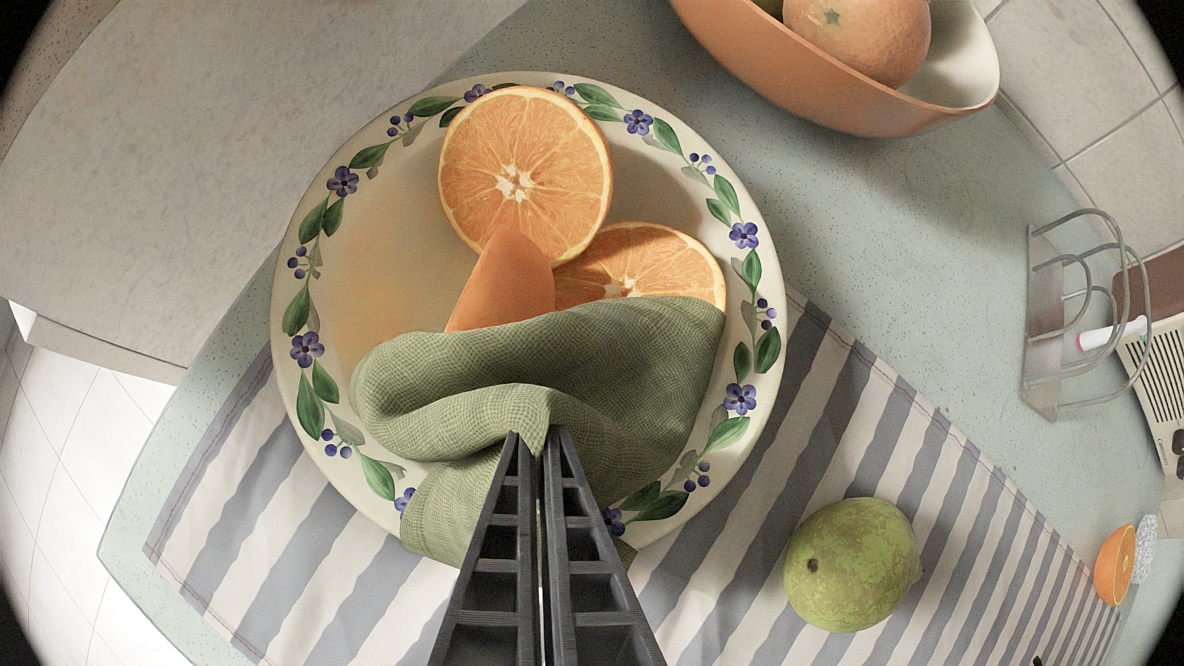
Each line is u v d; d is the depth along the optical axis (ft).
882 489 0.752
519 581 0.238
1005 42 0.911
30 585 1.968
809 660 0.673
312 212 0.563
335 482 0.502
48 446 2.377
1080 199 1.078
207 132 0.671
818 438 0.752
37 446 2.340
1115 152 0.853
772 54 0.632
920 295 0.855
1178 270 0.688
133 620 2.281
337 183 0.578
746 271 0.643
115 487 2.488
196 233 0.788
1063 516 0.824
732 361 0.618
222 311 1.000
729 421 0.594
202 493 0.587
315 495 0.620
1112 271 1.059
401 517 0.508
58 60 0.292
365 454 0.522
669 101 0.850
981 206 0.951
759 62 0.667
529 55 0.827
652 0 0.909
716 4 0.626
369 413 0.419
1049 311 0.916
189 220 0.751
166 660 2.274
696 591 0.674
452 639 0.205
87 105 0.398
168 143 0.601
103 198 0.523
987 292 0.895
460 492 0.419
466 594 0.227
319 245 0.562
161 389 2.718
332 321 0.555
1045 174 1.059
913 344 0.827
